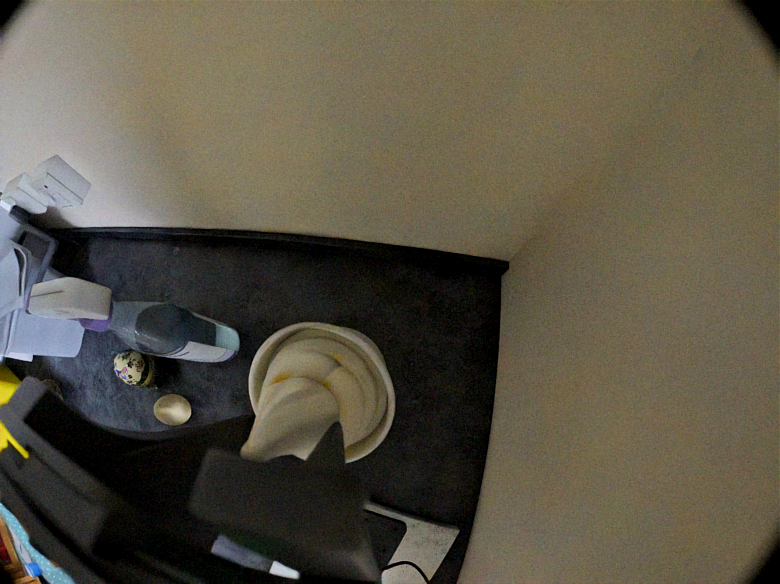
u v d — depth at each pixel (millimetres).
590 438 159
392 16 104
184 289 398
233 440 112
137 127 176
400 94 160
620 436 129
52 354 294
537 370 264
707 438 64
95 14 53
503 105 152
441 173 235
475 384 365
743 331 56
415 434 348
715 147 64
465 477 332
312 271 405
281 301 393
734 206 60
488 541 254
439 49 122
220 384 362
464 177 234
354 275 403
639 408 120
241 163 243
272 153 229
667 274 113
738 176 54
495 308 392
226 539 296
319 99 169
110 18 63
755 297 50
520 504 222
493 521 263
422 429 350
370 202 296
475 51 118
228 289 398
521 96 141
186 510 71
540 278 285
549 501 180
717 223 73
